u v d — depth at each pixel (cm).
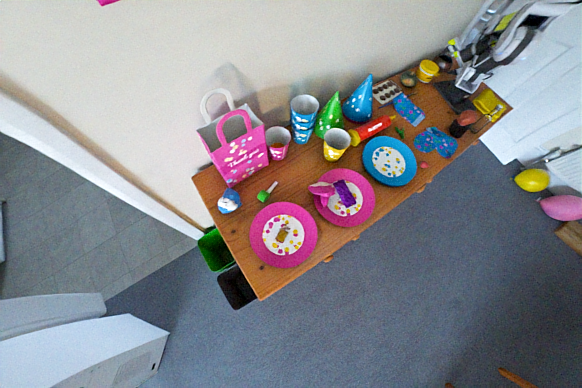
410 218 149.1
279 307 128.8
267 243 59.4
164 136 50.7
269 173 67.0
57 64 26.3
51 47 24.7
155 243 141.7
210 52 40.0
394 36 65.4
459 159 167.8
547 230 145.0
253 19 38.6
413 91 81.2
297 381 113.1
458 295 129.3
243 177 65.4
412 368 114.1
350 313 127.4
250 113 53.4
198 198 83.7
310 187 61.7
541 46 113.1
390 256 139.8
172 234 144.2
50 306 90.5
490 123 76.8
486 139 169.9
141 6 26.8
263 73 52.2
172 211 78.1
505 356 114.3
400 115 76.1
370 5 49.3
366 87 63.4
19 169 163.1
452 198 154.8
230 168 57.3
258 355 118.6
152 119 44.8
